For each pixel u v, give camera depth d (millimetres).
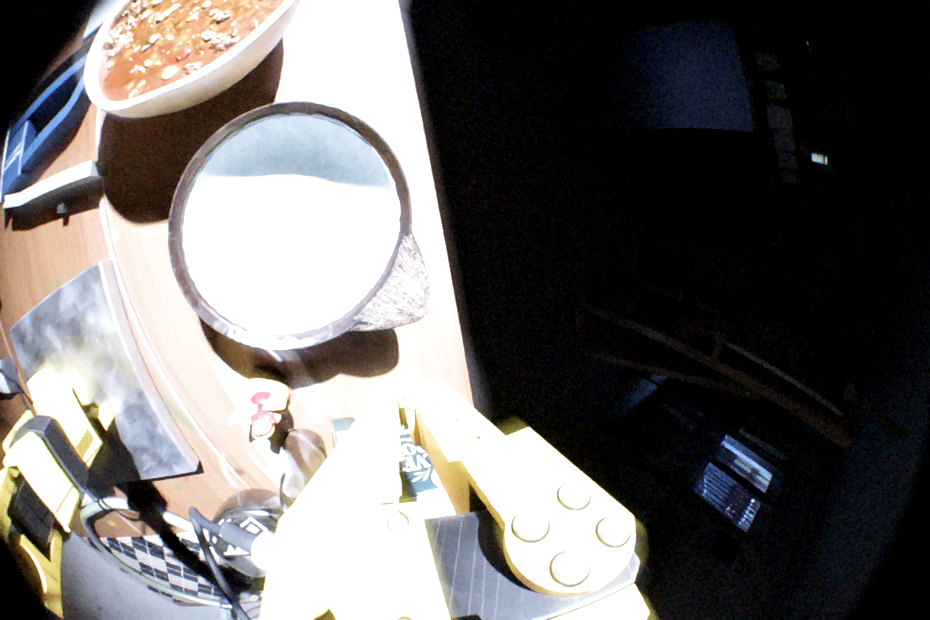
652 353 1744
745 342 720
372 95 138
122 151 68
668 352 1682
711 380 829
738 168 640
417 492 163
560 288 1381
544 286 1327
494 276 1184
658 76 530
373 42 118
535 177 1082
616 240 1453
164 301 125
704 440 2239
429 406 87
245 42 54
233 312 123
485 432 73
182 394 150
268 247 140
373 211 148
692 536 1458
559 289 1380
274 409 149
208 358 154
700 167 844
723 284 1099
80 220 63
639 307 1829
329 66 116
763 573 746
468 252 1090
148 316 121
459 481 59
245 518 155
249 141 97
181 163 100
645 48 499
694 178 1042
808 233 2809
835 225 1239
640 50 521
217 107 95
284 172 125
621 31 872
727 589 866
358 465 65
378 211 146
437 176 920
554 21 609
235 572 223
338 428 205
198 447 167
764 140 406
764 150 415
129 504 126
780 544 827
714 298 1181
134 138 70
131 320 114
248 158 105
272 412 154
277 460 206
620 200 1357
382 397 95
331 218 150
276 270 146
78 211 59
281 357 180
